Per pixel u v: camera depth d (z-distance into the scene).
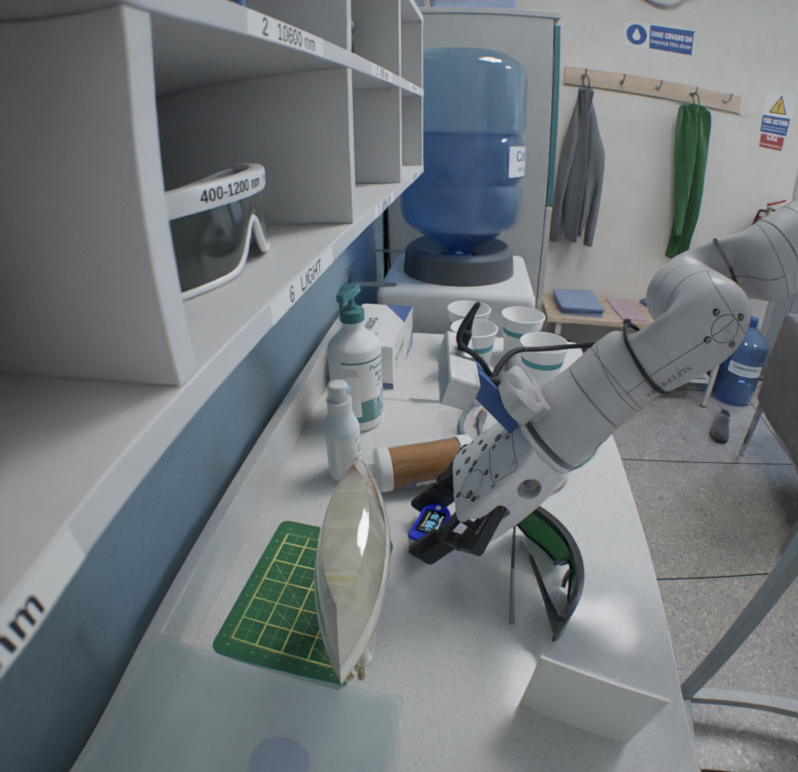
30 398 0.140
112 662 0.308
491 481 0.419
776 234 0.308
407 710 0.347
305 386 0.692
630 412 0.381
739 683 1.055
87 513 0.101
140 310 0.132
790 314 1.600
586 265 2.392
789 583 0.684
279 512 0.550
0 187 0.116
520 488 0.419
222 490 0.517
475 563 0.484
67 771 0.247
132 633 0.341
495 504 0.413
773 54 1.662
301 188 0.335
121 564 0.336
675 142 1.910
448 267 0.991
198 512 0.465
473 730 0.329
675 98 1.855
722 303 0.313
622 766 0.285
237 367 0.540
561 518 0.534
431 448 0.570
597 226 2.279
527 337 0.765
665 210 2.168
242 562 0.483
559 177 2.118
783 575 0.680
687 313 0.326
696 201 2.035
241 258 0.238
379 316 0.855
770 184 1.964
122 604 0.332
